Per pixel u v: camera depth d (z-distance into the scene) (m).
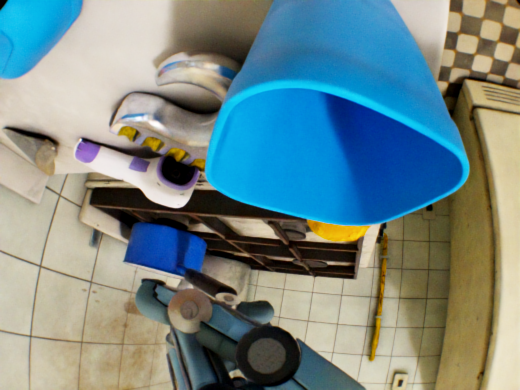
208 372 0.096
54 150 0.283
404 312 1.238
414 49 0.063
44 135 0.286
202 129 0.203
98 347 0.555
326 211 0.106
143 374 0.702
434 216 1.359
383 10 0.067
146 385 0.707
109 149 0.287
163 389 0.785
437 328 1.146
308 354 0.093
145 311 0.109
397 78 0.051
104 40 0.148
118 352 0.619
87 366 0.508
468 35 0.764
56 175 0.466
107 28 0.138
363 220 0.102
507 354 0.533
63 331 0.462
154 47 0.156
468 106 0.945
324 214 0.106
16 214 0.375
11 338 0.328
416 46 0.066
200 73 0.139
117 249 0.647
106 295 0.603
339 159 0.111
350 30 0.054
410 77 0.054
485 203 0.817
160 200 0.304
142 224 0.526
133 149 0.296
